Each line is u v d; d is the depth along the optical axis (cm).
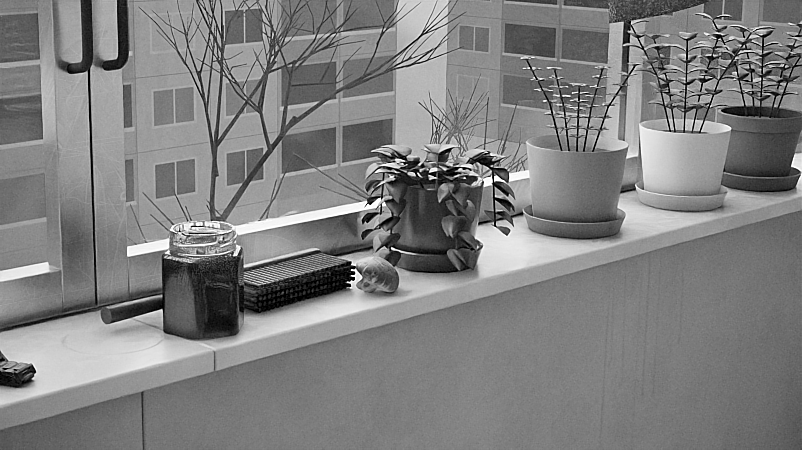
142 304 134.2
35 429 129.8
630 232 173.8
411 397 164.3
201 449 143.8
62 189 136.0
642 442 199.1
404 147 159.7
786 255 217.9
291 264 146.2
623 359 192.5
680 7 139.9
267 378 148.3
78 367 123.0
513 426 178.3
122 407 136.1
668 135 183.6
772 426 223.7
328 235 161.0
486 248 165.1
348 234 163.2
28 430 129.3
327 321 137.5
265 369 147.9
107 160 138.9
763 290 214.9
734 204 190.0
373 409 160.2
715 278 205.1
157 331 133.1
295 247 157.9
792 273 220.0
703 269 202.5
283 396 150.3
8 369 118.3
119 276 142.2
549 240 169.3
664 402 201.3
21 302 135.0
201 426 143.2
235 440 146.7
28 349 127.5
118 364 123.9
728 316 209.2
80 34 134.5
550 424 183.6
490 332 172.1
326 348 153.5
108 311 131.6
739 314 211.3
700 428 209.1
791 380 225.5
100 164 138.5
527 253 163.2
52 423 130.9
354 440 158.9
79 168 136.9
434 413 167.5
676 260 197.3
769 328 218.0
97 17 135.5
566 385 184.6
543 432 182.9
